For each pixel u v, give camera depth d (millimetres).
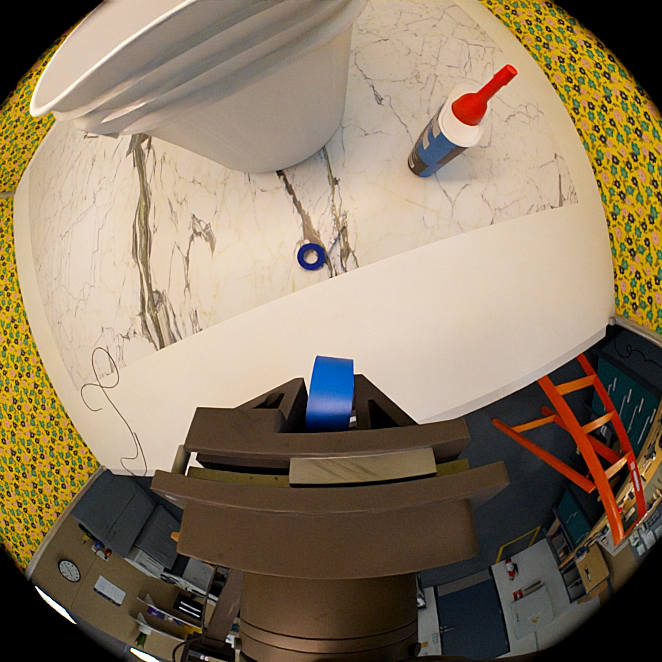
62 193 382
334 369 109
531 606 1058
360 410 107
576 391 1387
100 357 509
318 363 112
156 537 1683
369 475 63
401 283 422
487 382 465
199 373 494
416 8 222
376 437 69
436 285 419
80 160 357
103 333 487
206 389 504
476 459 1578
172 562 1626
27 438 372
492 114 311
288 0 51
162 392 518
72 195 386
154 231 414
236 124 183
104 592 723
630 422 767
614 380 987
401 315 437
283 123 218
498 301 418
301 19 74
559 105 261
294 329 455
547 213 358
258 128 207
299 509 54
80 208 397
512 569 2019
